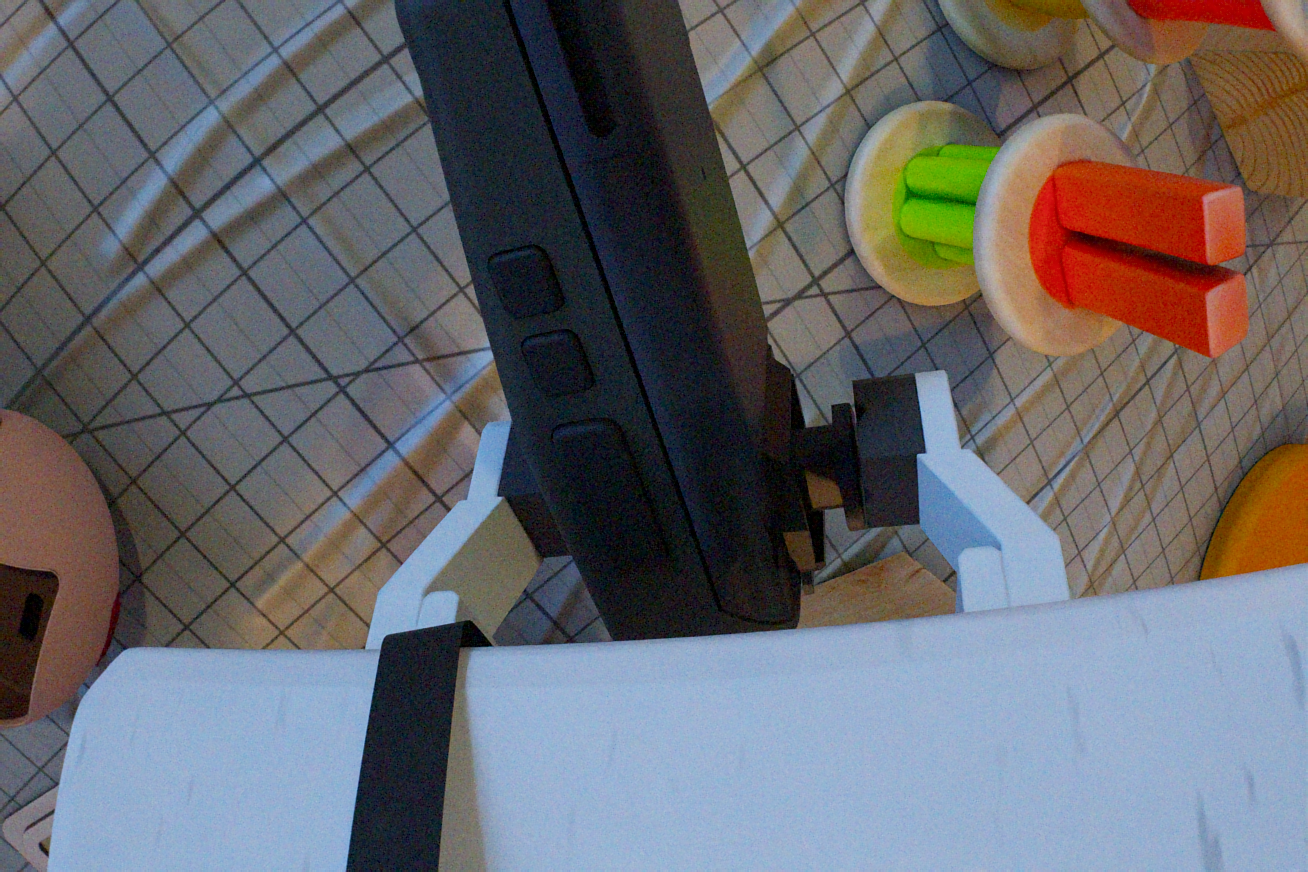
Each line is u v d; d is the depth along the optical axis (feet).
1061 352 0.932
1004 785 0.292
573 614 1.146
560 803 0.327
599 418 0.391
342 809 0.343
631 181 0.329
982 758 0.300
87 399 0.869
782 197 1.073
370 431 0.994
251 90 0.839
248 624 1.007
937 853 0.284
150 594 0.955
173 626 0.975
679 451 0.397
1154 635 0.309
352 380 0.971
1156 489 1.459
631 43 0.309
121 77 0.782
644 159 0.328
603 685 0.354
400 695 0.365
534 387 0.384
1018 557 0.373
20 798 0.953
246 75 0.832
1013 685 0.313
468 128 0.315
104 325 0.855
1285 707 0.275
